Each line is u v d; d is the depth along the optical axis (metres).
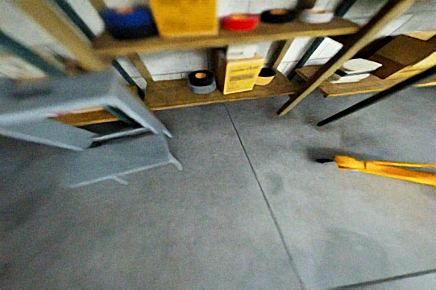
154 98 0.648
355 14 0.587
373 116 0.787
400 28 0.686
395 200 0.520
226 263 0.430
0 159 0.701
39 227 0.509
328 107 0.847
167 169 0.633
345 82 0.710
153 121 0.482
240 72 0.524
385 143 0.675
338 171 0.597
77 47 0.282
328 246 0.446
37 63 0.297
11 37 0.257
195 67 0.750
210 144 0.710
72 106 0.229
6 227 0.513
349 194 0.539
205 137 0.739
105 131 0.793
